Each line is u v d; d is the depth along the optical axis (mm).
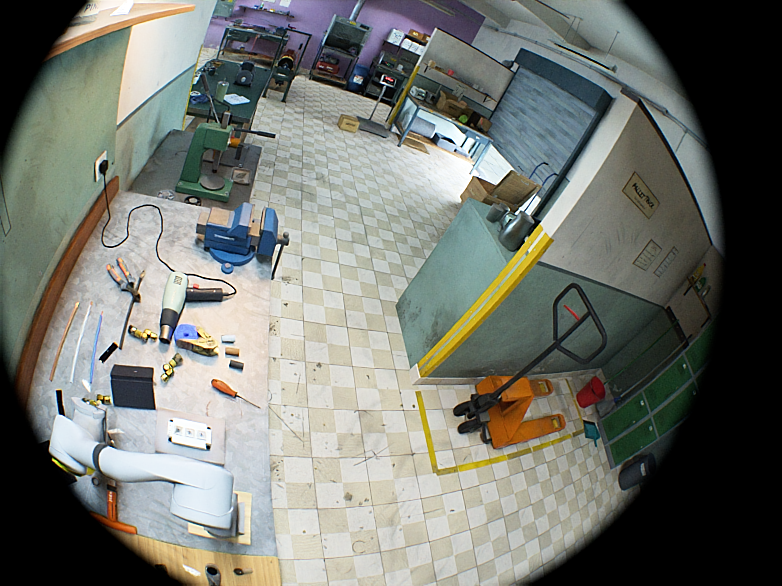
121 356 723
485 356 2051
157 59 1099
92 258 873
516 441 1961
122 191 1136
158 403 691
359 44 6576
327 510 1351
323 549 1165
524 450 2013
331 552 1162
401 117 5691
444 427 1986
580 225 1337
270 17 5911
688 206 1356
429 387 2194
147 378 679
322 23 6208
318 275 2573
